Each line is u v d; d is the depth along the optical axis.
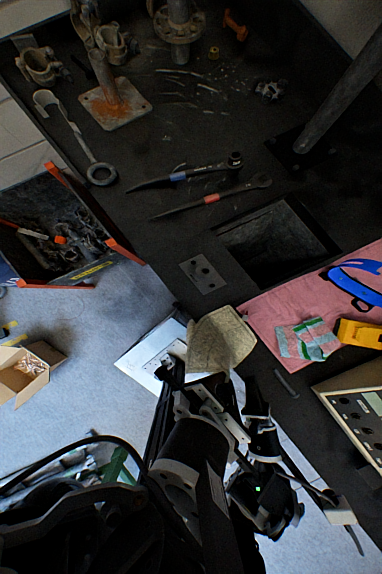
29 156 0.791
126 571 0.092
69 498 0.116
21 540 0.106
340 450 0.452
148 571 0.090
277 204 0.553
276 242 0.690
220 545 0.093
